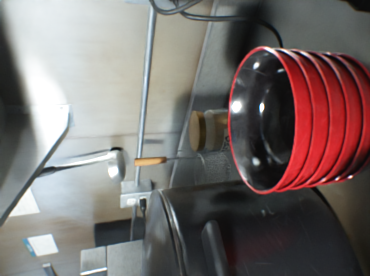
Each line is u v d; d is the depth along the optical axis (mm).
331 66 221
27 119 529
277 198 330
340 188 333
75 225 912
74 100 547
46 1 405
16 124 516
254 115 301
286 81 268
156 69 549
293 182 219
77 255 1092
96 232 992
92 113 585
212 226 246
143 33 485
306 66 209
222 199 316
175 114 659
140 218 1009
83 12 431
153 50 516
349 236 322
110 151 663
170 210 288
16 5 397
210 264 240
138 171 753
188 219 281
